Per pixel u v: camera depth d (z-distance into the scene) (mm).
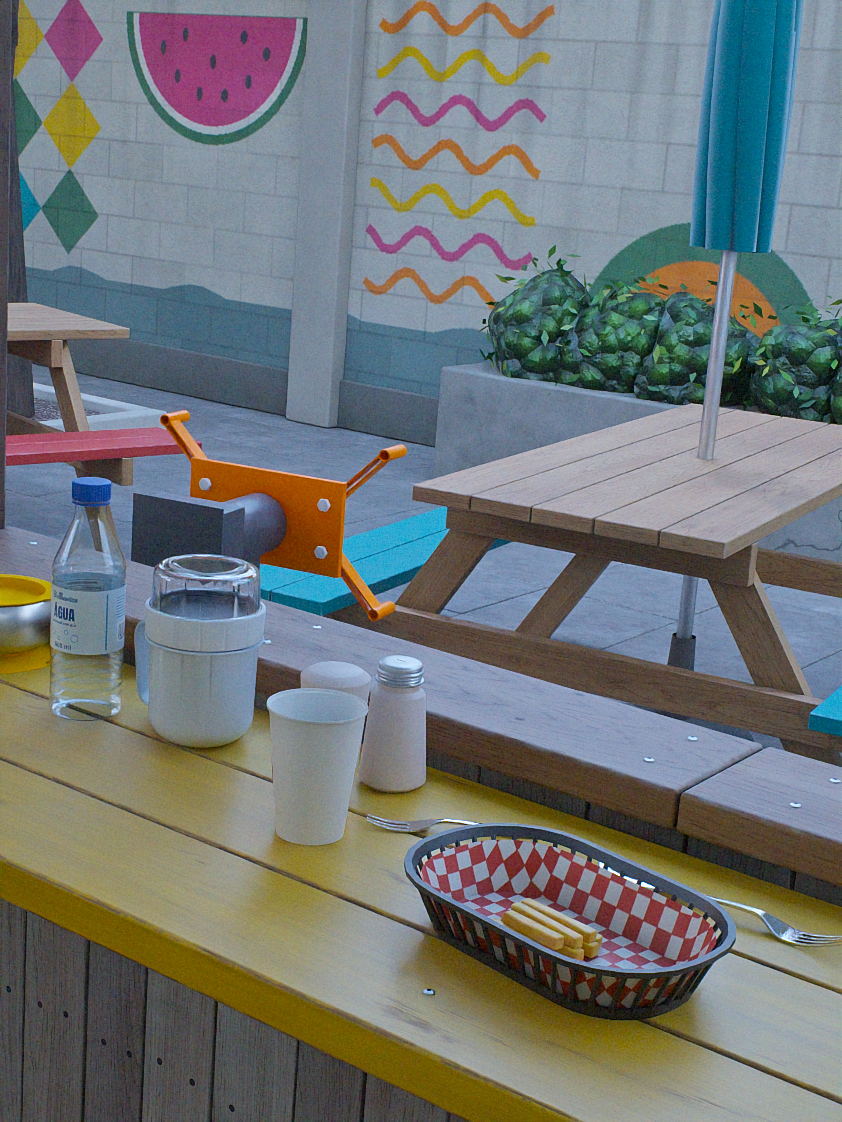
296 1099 1689
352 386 8526
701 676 3604
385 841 1339
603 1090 1013
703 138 4009
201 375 9130
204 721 1479
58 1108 1918
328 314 8451
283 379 8790
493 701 1531
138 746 1498
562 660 3742
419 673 1422
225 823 1350
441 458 7451
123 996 1825
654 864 1335
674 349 6758
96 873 1246
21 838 1295
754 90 3909
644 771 1389
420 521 4663
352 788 1441
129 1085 1841
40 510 6427
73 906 1219
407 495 7175
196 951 1149
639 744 1450
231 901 1218
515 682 1589
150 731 1536
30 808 1351
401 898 1243
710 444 4191
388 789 1428
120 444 5401
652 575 6155
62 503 6574
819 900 1294
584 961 1163
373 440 8367
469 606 5575
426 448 8255
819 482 4014
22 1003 1931
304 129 8362
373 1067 1068
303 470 7524
